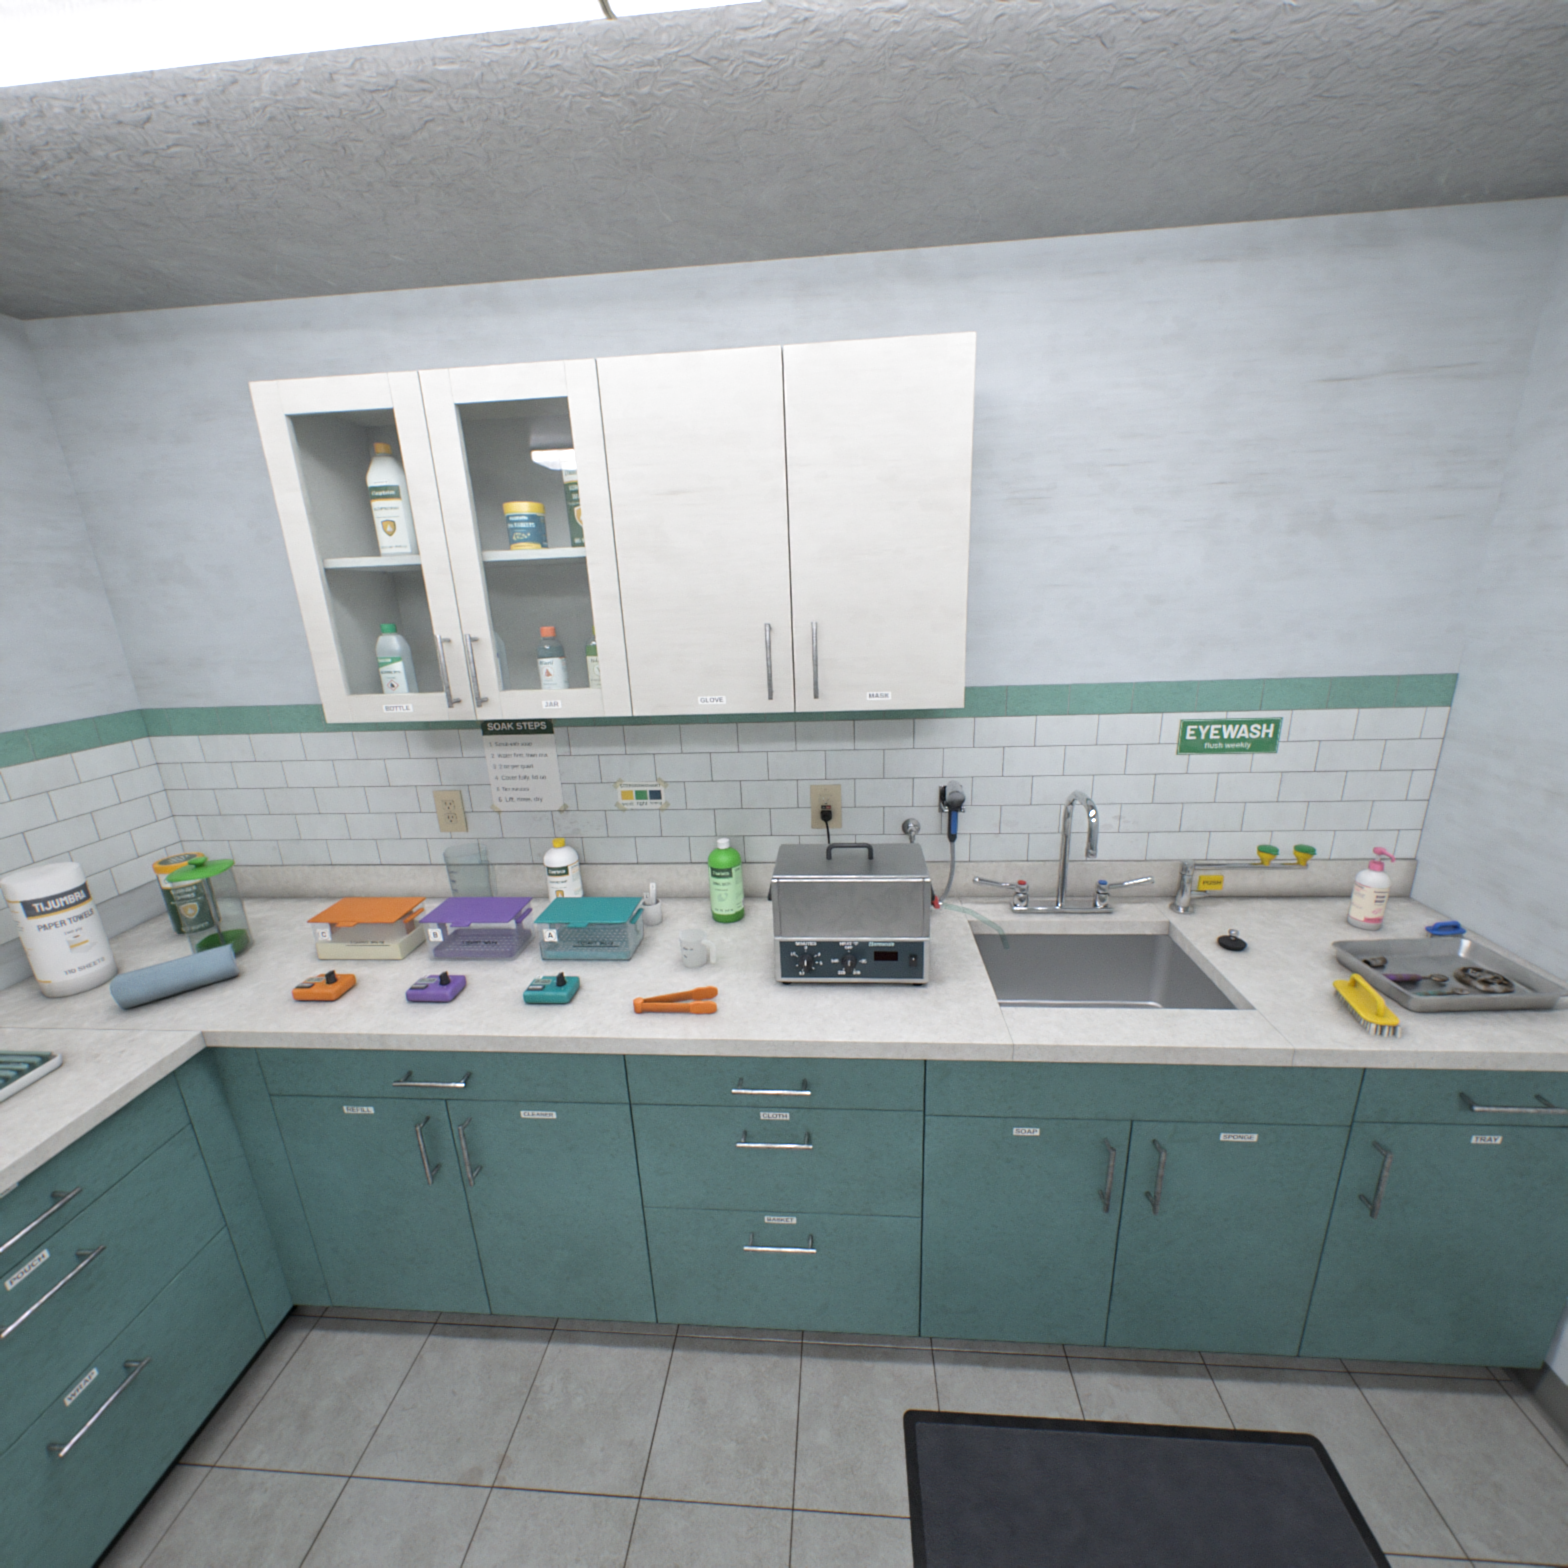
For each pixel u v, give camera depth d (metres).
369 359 1.594
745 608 1.373
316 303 1.569
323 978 1.503
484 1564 1.261
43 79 0.835
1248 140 1.132
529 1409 1.500
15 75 0.822
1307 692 1.636
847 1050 1.280
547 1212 1.499
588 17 0.777
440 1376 1.570
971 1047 1.258
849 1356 1.578
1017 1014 1.333
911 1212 1.422
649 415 1.287
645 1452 1.416
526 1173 1.472
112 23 0.755
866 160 1.145
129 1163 1.276
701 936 1.575
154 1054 1.315
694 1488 1.356
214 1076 1.449
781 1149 1.402
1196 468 1.526
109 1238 1.239
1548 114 1.096
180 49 0.793
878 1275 1.477
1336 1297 1.399
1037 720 1.704
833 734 1.754
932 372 1.231
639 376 1.270
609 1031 1.330
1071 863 1.791
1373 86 1.016
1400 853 1.728
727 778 1.809
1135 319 1.456
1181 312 1.446
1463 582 1.550
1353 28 0.905
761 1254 1.486
